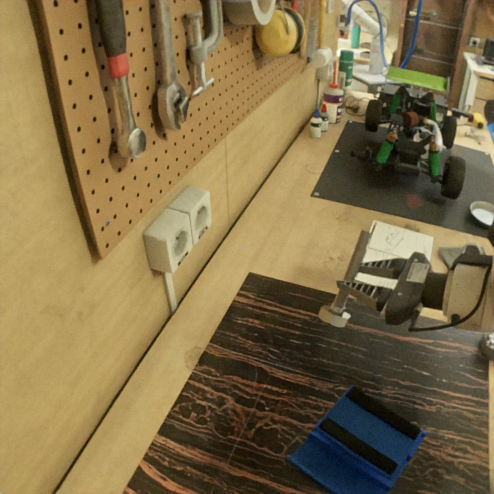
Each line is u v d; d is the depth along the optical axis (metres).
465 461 0.490
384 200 1.002
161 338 0.674
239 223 0.924
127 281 0.571
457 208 0.984
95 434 0.529
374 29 2.204
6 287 0.349
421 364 0.628
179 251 0.634
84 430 0.524
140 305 0.622
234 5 0.542
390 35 3.039
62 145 0.382
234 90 0.706
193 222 0.642
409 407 0.567
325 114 1.282
